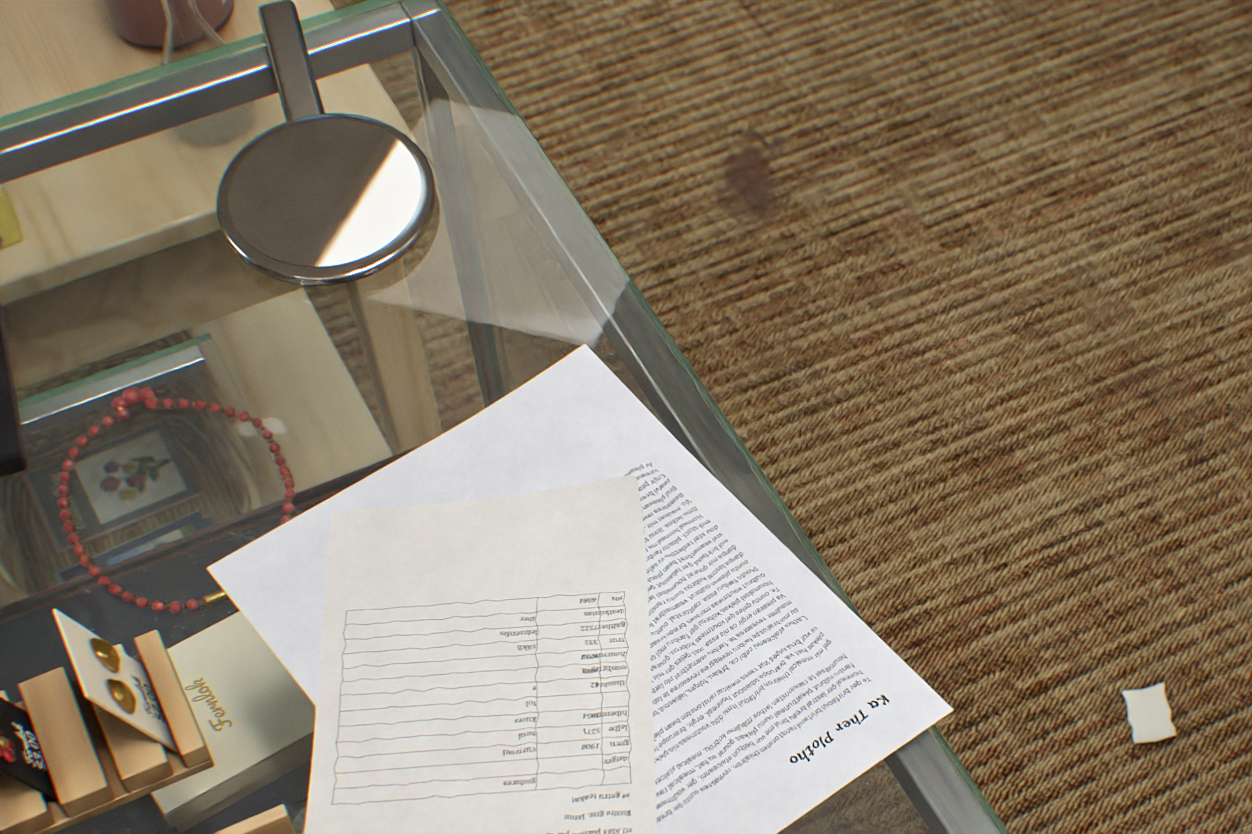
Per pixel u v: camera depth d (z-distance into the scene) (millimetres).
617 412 1011
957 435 2252
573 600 944
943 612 2105
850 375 2310
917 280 2401
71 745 881
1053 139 2547
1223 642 2075
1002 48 2658
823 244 2441
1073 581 2126
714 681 915
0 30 1545
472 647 929
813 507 2194
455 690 913
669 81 2630
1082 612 2102
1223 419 2259
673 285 2404
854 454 2239
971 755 1999
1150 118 2568
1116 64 2633
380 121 1139
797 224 2463
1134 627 2089
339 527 973
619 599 943
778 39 2678
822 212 2475
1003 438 2248
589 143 2560
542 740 897
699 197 2496
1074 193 2487
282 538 970
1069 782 1978
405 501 982
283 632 937
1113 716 2024
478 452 1000
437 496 984
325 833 868
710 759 890
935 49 2659
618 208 2486
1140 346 2329
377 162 1116
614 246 2446
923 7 2713
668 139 2562
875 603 2114
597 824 871
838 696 909
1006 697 2040
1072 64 2635
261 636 936
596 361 1029
